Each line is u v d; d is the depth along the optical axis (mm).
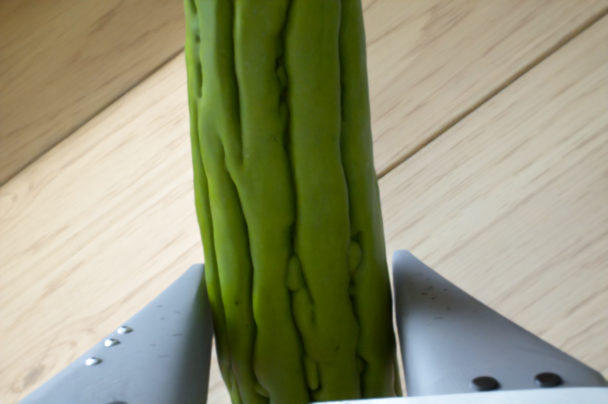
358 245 306
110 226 665
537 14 614
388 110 625
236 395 329
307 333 309
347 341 311
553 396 243
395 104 625
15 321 661
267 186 294
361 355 317
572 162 567
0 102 747
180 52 707
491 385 259
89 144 700
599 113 574
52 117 723
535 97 592
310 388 317
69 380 275
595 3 603
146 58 714
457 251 570
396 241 586
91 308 644
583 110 578
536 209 564
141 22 729
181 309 308
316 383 315
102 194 678
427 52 632
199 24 287
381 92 632
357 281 309
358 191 301
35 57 753
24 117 732
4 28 778
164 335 294
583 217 552
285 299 305
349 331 310
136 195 668
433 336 284
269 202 295
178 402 270
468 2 636
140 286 637
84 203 680
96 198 678
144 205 662
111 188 677
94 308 643
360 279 309
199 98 293
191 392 281
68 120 716
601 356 519
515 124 590
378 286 312
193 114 297
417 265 323
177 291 318
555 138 577
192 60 291
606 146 564
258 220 298
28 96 739
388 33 648
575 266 543
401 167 605
